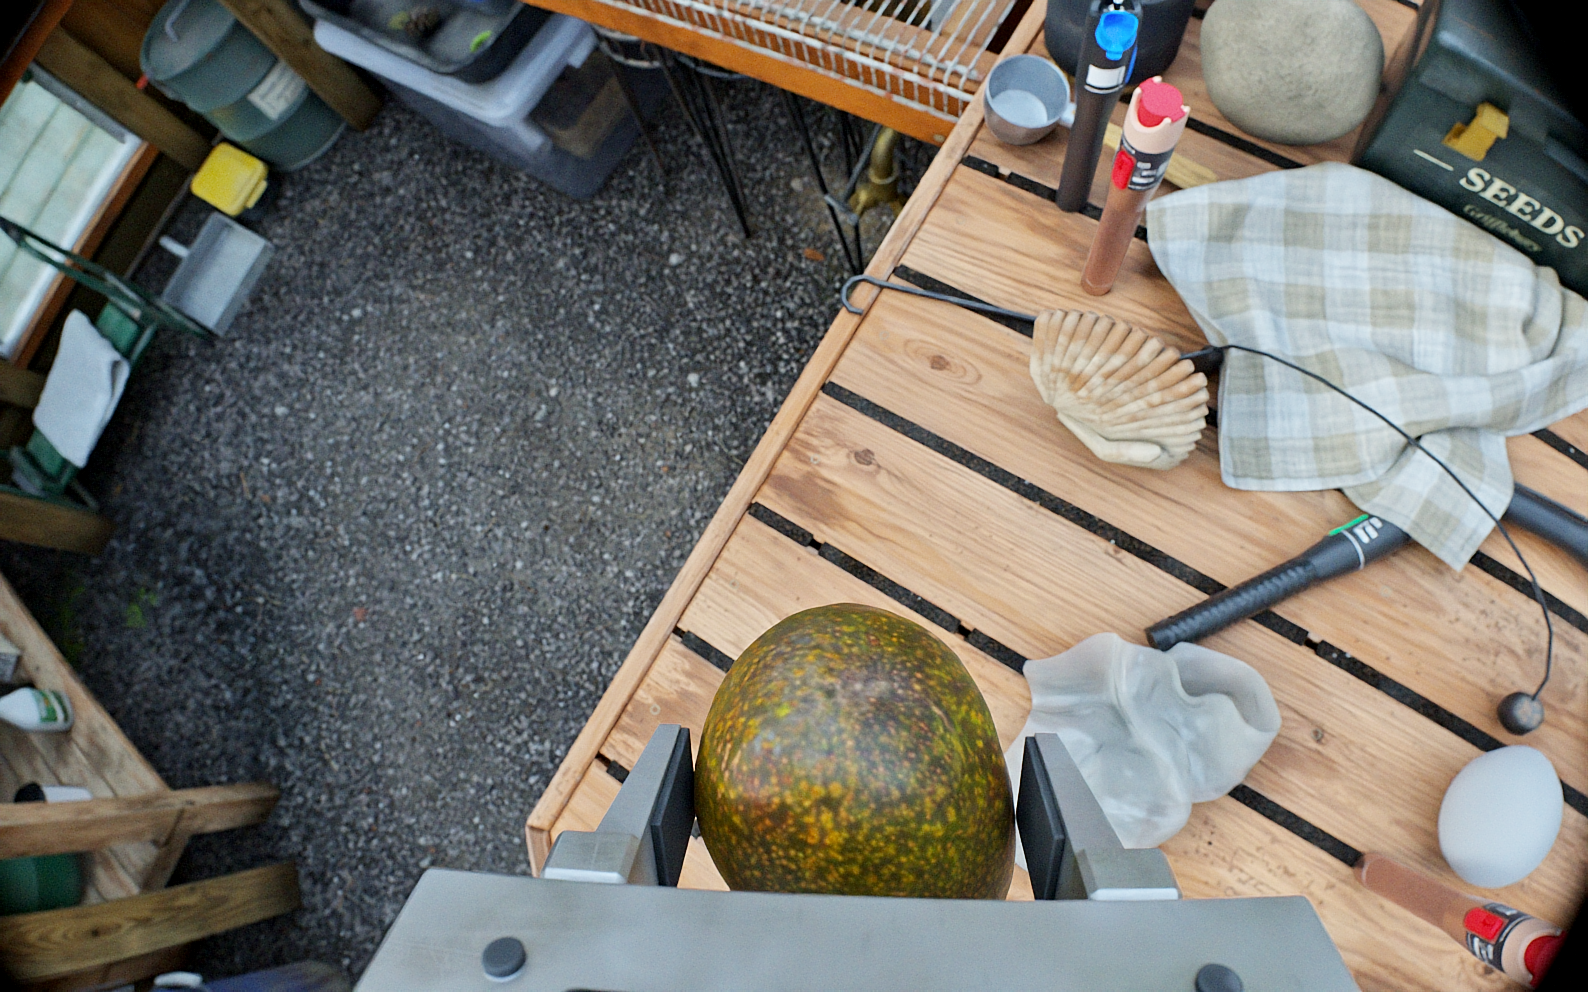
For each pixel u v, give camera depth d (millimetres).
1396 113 407
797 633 166
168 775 1512
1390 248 448
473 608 1434
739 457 1389
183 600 1592
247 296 1723
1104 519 464
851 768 143
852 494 499
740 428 1401
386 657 1452
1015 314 497
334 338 1637
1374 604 422
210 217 1817
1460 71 353
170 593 1598
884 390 510
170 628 1582
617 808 147
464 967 102
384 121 1747
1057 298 498
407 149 1710
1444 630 410
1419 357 430
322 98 1646
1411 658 411
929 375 506
